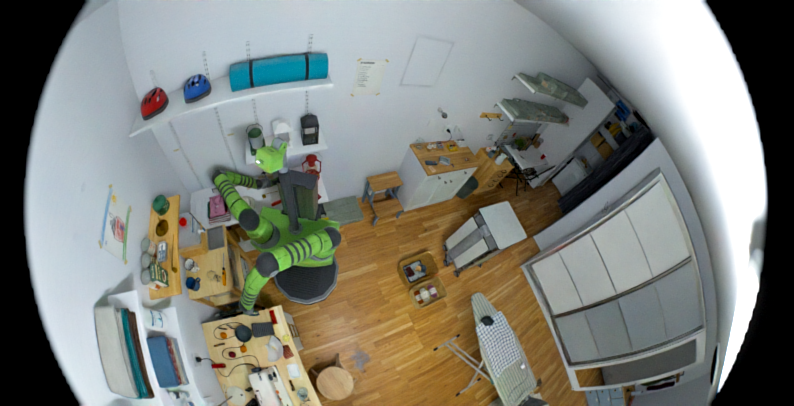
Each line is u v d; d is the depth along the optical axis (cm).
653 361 95.4
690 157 27.9
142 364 28.3
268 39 91.0
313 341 187.6
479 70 174.4
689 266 79.5
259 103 123.4
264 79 88.5
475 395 191.1
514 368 136.8
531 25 137.3
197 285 107.8
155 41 48.3
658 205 118.1
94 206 33.0
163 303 73.9
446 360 208.5
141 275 58.5
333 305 211.6
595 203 229.0
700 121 9.3
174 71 70.7
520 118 215.4
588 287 203.6
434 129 228.6
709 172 14.2
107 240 39.9
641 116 122.2
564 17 47.3
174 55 63.5
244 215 105.3
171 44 57.3
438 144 236.8
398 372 191.7
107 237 40.2
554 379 213.7
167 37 52.3
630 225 151.0
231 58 88.1
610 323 168.6
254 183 146.6
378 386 179.6
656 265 121.3
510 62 175.0
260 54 96.2
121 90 44.7
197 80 72.9
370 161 232.9
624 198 172.1
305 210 131.4
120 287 42.2
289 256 89.8
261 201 164.6
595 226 191.1
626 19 11.5
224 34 73.9
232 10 65.2
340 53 120.0
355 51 122.8
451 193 293.7
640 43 13.8
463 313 241.6
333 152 198.0
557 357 233.3
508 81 199.2
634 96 78.1
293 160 183.5
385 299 229.1
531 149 345.5
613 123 315.7
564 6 32.4
